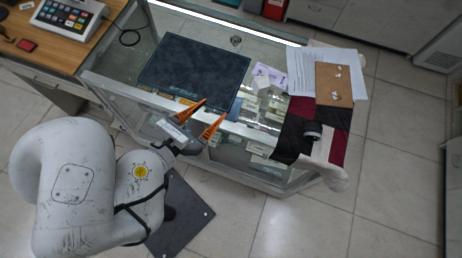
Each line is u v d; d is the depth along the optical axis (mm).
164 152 610
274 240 1609
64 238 266
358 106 2027
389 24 1984
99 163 306
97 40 1055
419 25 1908
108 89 991
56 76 1151
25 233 1577
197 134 1105
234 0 2452
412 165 1843
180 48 1049
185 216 1637
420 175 1815
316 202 1714
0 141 1808
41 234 268
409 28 1956
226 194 1715
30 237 1569
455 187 1624
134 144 1834
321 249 1598
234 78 998
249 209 1681
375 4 1886
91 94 1173
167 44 1055
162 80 984
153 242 1569
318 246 1604
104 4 1071
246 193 1722
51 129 299
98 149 309
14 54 1026
